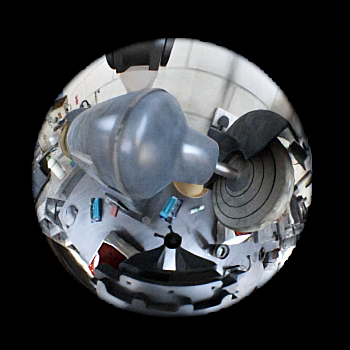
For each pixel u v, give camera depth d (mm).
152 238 167
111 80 138
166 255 141
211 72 100
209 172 69
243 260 106
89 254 74
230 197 94
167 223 201
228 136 82
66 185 200
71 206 127
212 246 128
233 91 134
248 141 56
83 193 187
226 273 84
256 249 120
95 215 151
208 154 63
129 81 52
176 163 65
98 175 54
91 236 115
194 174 72
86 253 70
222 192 121
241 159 87
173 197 252
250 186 61
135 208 134
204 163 65
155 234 166
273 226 170
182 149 61
